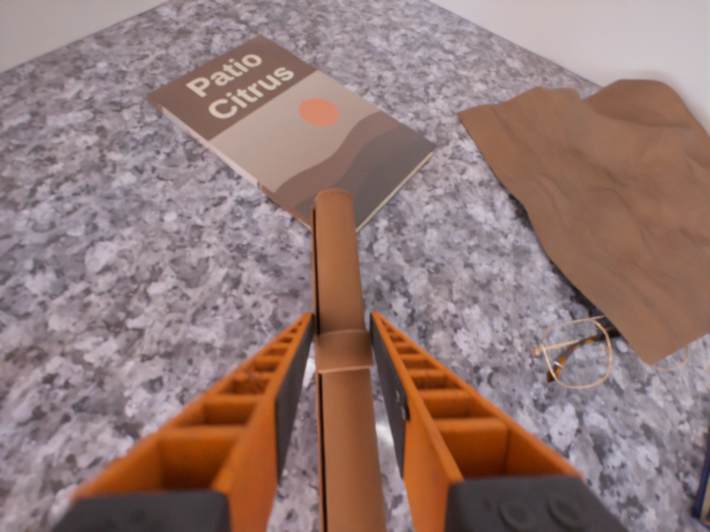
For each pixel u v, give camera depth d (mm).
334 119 303
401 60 380
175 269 238
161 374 206
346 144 290
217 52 355
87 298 222
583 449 209
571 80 394
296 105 307
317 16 405
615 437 214
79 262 233
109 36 350
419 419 59
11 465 178
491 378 224
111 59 333
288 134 289
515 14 395
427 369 90
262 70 325
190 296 230
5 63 308
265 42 347
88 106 302
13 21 296
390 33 403
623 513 195
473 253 269
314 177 270
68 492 175
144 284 231
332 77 354
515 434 54
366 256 258
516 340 238
